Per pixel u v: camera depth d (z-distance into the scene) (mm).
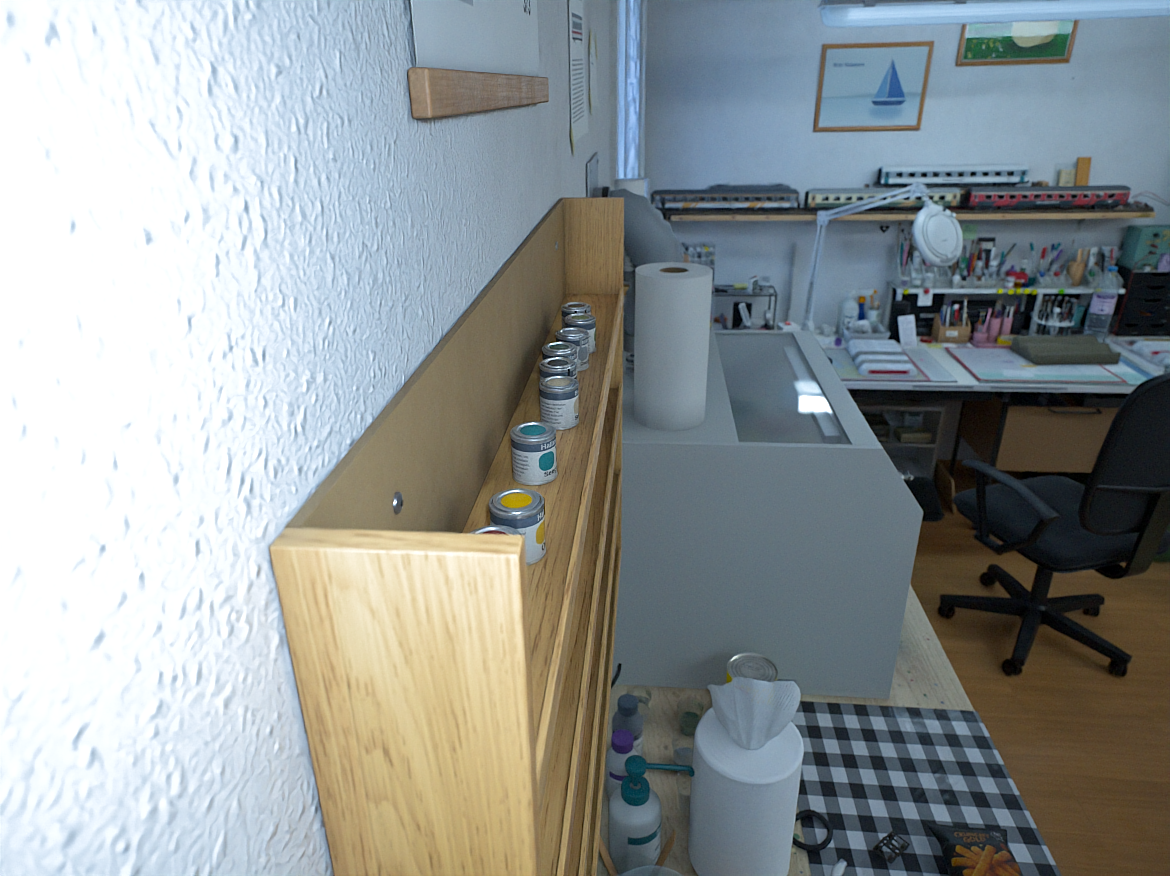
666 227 1436
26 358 151
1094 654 2680
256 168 235
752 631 1264
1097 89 3216
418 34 376
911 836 1062
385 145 346
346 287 305
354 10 309
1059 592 2999
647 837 977
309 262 272
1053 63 3182
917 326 3590
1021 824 1079
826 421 1238
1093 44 3155
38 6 153
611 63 1966
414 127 387
